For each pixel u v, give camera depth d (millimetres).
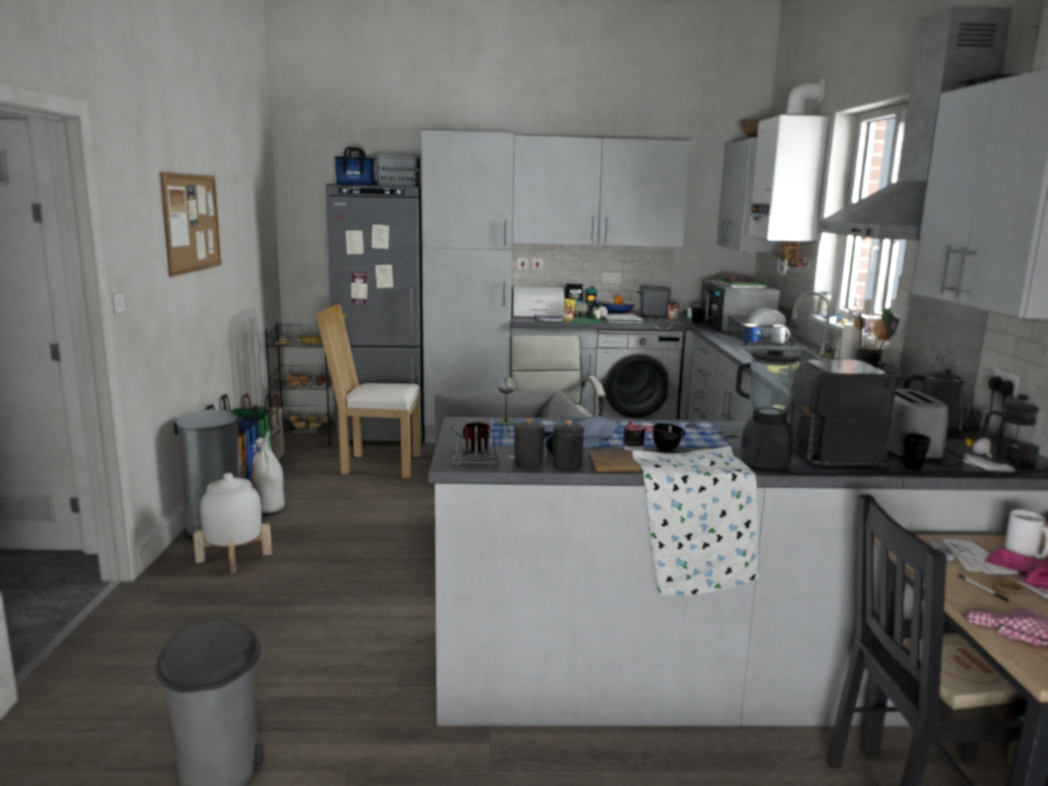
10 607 3302
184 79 4050
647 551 2495
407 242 5150
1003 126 2448
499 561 2489
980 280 2555
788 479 2448
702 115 5598
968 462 2604
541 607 2533
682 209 5433
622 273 5852
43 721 2606
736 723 2663
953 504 2485
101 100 3230
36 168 3350
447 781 2384
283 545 3938
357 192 5064
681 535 2462
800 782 2415
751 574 2495
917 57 3163
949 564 2240
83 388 3315
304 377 5537
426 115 5545
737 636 2580
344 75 5464
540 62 5480
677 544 2467
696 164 5681
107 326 3280
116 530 3478
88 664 2922
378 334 5296
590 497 2443
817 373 2523
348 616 3295
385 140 5578
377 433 5469
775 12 5443
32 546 3796
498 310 5319
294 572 3663
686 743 2576
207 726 2204
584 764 2469
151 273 3708
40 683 2804
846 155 4553
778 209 4697
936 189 2826
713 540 2479
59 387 3606
